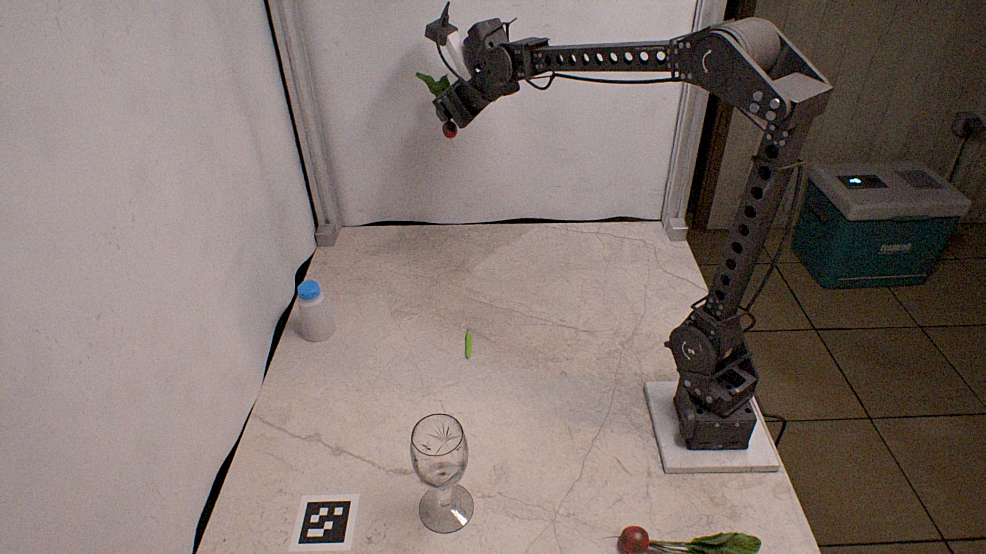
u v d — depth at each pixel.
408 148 1.312
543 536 0.806
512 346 1.091
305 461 0.907
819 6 2.154
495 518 0.828
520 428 0.947
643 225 1.391
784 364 2.082
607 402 0.984
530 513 0.833
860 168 2.360
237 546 0.802
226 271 0.916
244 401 0.965
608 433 0.936
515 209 1.411
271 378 1.041
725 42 0.624
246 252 1.012
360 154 1.320
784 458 1.784
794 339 2.177
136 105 0.688
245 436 0.945
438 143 1.292
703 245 2.651
